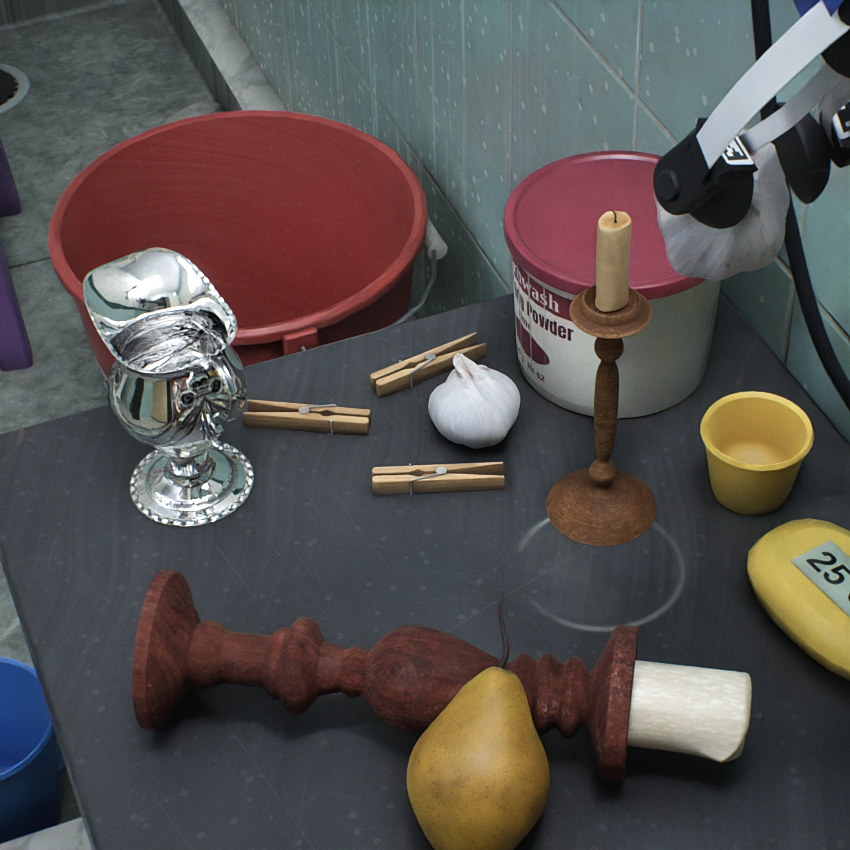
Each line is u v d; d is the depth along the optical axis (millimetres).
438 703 875
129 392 976
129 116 2234
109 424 1090
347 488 1045
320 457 1064
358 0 1736
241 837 879
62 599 992
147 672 878
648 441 1065
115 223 1675
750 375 1104
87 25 2388
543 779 842
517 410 1052
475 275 1627
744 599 977
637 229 1046
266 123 1690
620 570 994
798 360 1095
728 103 643
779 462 1032
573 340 1045
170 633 890
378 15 1690
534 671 880
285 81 2084
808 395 1090
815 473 1043
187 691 913
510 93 1425
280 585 994
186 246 1744
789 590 944
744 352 1119
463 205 1606
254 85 2152
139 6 2419
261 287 1790
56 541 1023
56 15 2405
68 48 2350
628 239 902
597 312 926
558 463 1055
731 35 1065
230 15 2254
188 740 921
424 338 1137
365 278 1732
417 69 1625
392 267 1519
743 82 629
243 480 1049
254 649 897
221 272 1773
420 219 1564
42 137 2208
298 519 1029
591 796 890
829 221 1016
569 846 870
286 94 2096
